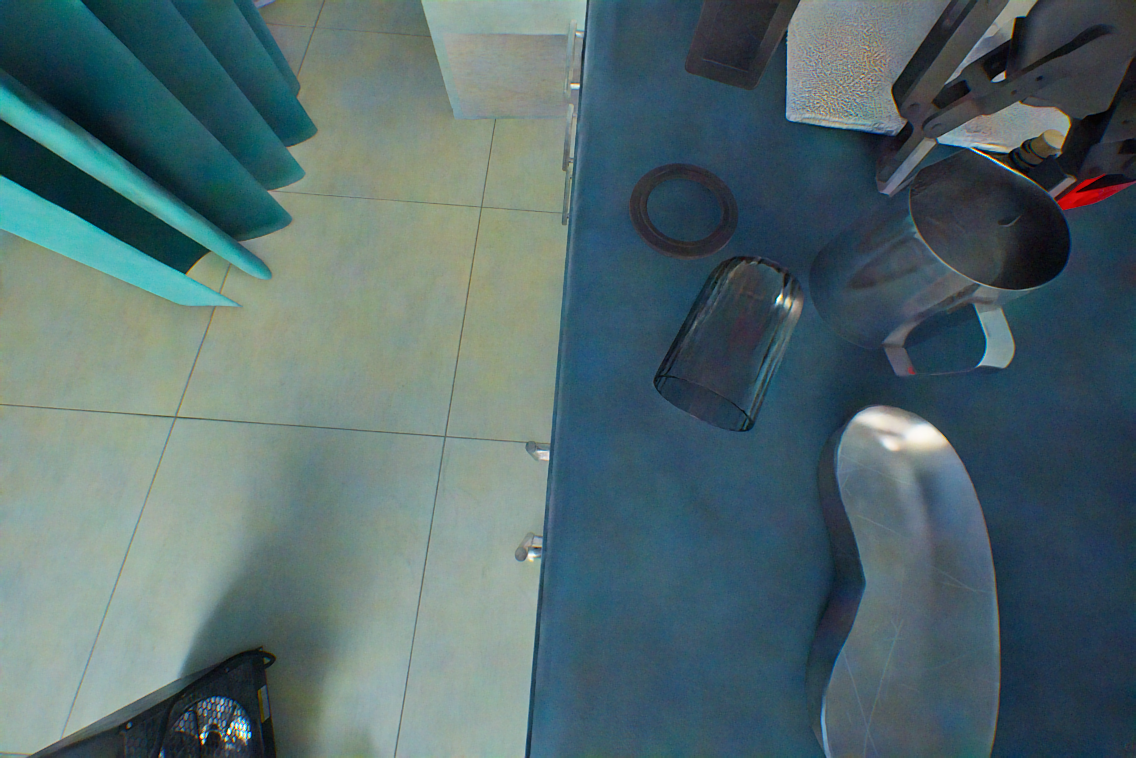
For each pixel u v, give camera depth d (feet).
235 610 2.836
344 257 3.665
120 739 1.847
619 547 0.915
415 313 3.526
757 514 0.944
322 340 3.430
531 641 2.831
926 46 0.736
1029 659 0.873
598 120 1.291
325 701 2.697
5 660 2.715
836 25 1.387
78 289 3.504
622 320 1.078
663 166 1.202
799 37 1.373
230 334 3.423
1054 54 0.659
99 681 2.695
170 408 3.230
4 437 3.131
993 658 0.763
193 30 2.082
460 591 2.909
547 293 3.618
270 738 2.594
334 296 3.551
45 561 2.893
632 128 1.269
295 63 4.326
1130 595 0.915
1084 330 1.107
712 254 1.141
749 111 1.303
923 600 0.888
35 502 3.003
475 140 4.094
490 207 3.871
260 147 2.412
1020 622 0.893
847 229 0.999
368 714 2.683
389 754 2.624
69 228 1.680
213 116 2.173
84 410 3.211
